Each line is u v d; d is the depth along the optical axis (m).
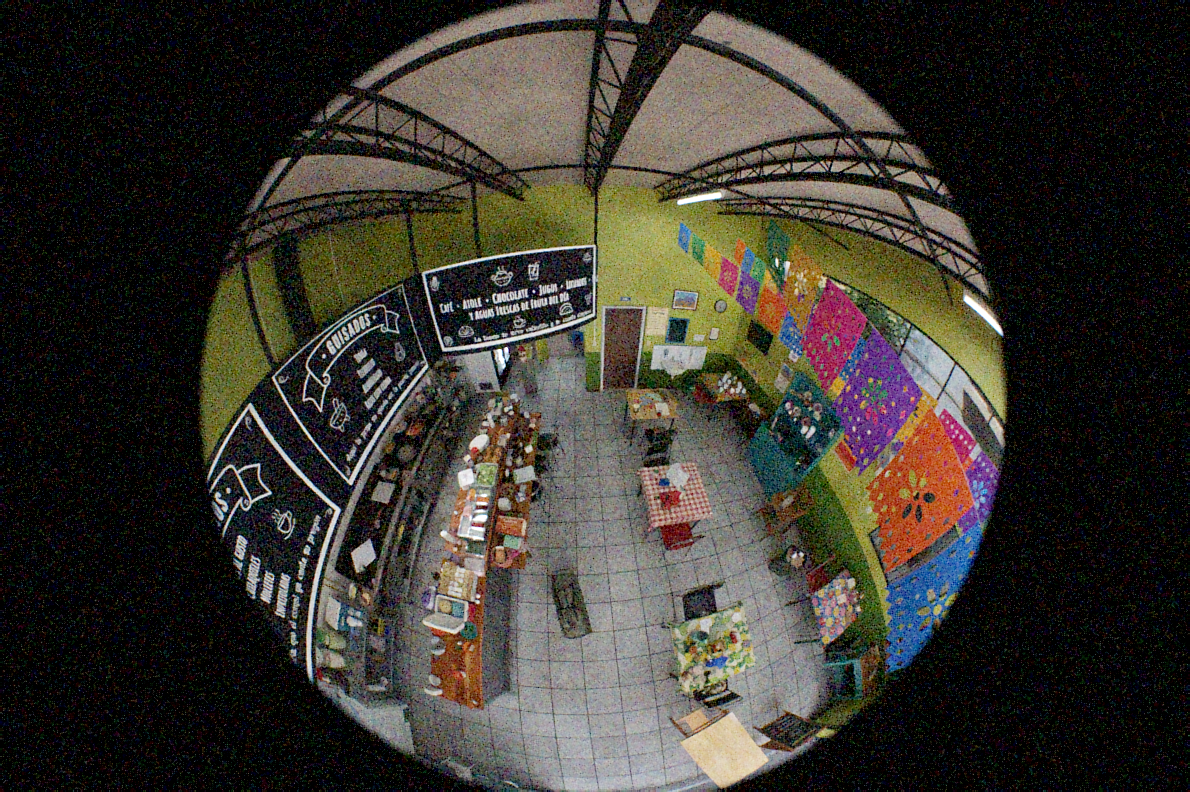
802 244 2.403
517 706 1.033
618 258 3.718
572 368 6.344
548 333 2.585
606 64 0.280
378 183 0.821
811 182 0.886
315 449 0.683
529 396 5.391
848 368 1.091
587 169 1.925
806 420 2.908
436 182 1.457
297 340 0.996
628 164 1.802
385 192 1.037
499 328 2.265
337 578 1.071
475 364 4.892
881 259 1.126
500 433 3.176
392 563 1.753
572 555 2.795
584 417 4.907
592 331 4.606
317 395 0.728
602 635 1.950
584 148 1.358
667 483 2.857
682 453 4.213
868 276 1.423
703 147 1.060
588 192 2.920
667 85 0.397
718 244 3.544
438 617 1.130
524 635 1.865
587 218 3.220
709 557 2.709
